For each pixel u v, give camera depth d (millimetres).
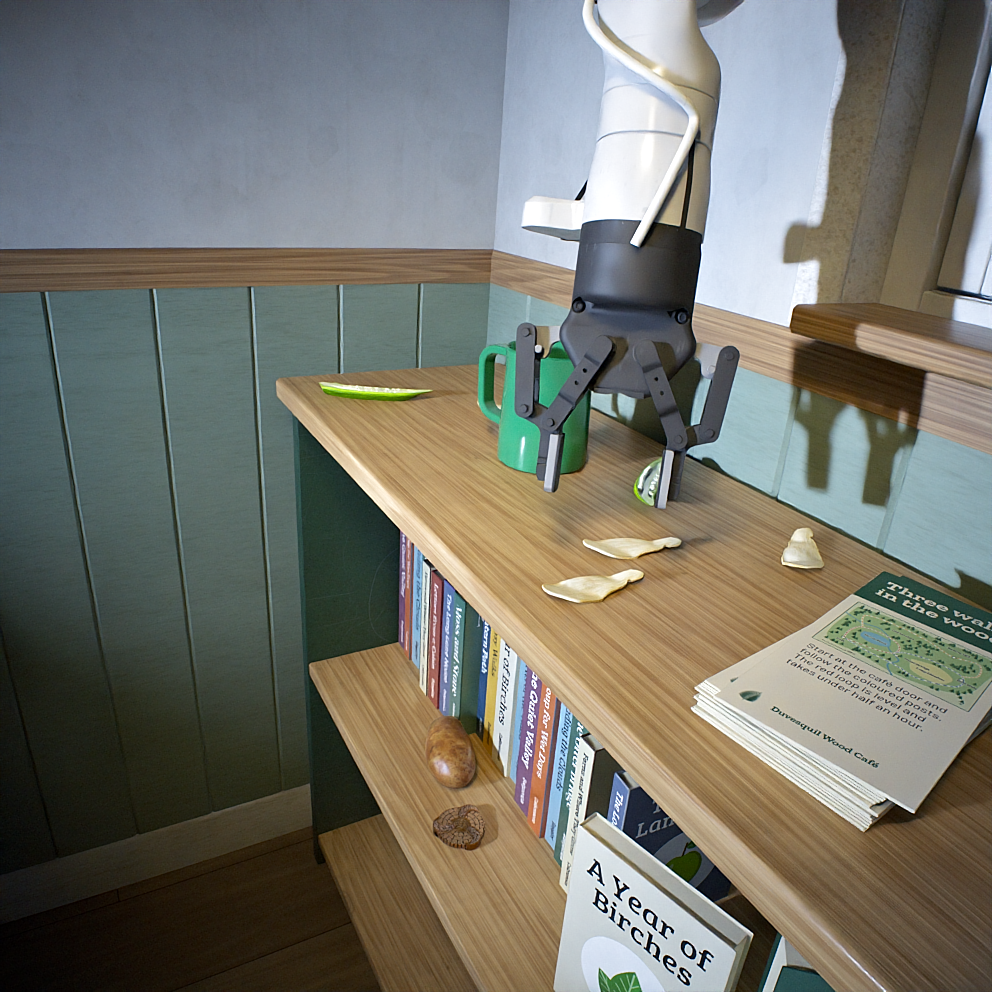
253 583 1077
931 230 582
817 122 599
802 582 539
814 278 618
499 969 673
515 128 979
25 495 884
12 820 1027
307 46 857
